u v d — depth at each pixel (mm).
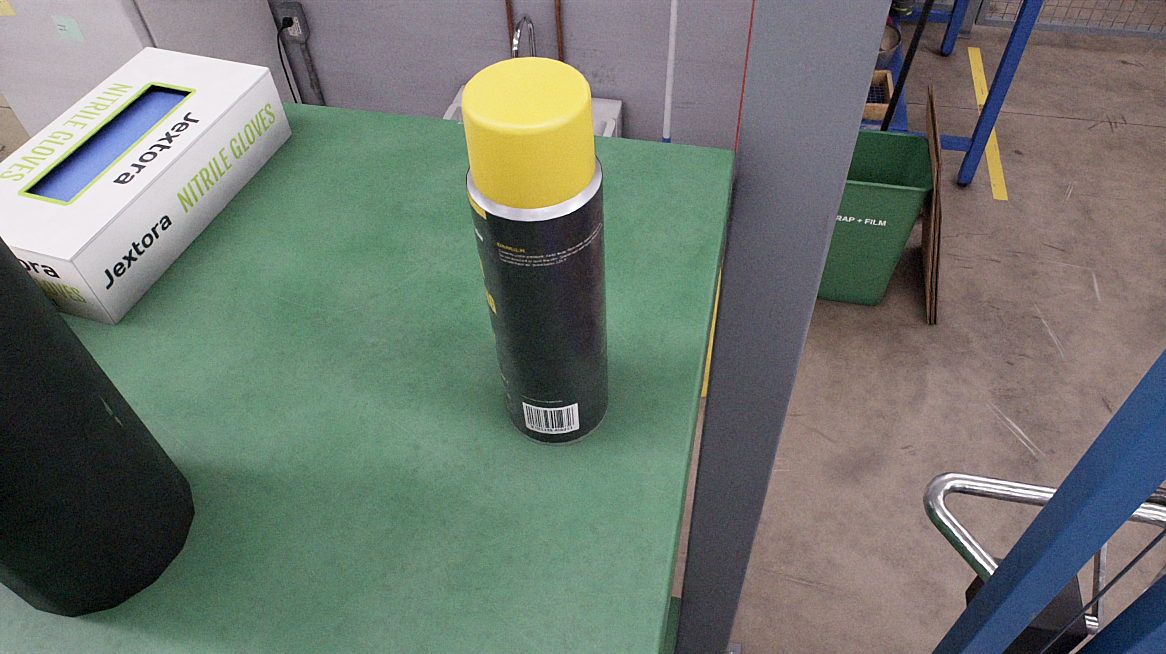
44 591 421
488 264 410
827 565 2045
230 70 685
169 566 464
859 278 2528
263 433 523
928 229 2422
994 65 3514
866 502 2158
